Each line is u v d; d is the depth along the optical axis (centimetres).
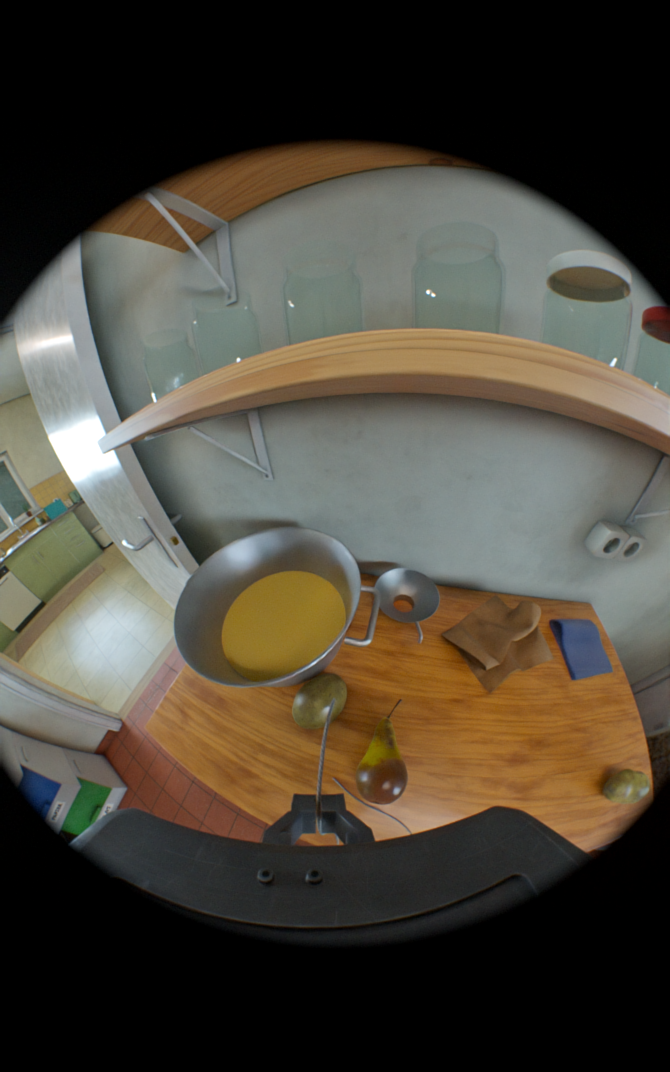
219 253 13.5
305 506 43.5
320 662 24.3
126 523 46.0
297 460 36.8
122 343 25.1
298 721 23.0
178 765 61.1
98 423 21.9
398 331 6.0
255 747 22.8
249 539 41.5
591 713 17.2
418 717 25.4
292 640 33.8
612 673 20.2
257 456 38.5
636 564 23.3
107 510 48.4
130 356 27.4
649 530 18.6
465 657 31.6
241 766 20.3
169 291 17.9
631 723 11.9
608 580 28.6
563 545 29.3
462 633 33.1
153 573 70.5
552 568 33.1
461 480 30.0
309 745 23.4
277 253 14.2
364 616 41.5
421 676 30.5
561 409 11.0
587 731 15.4
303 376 8.1
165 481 52.9
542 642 29.2
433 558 42.1
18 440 93.7
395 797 14.2
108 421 22.7
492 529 33.3
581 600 34.7
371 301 17.5
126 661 104.0
